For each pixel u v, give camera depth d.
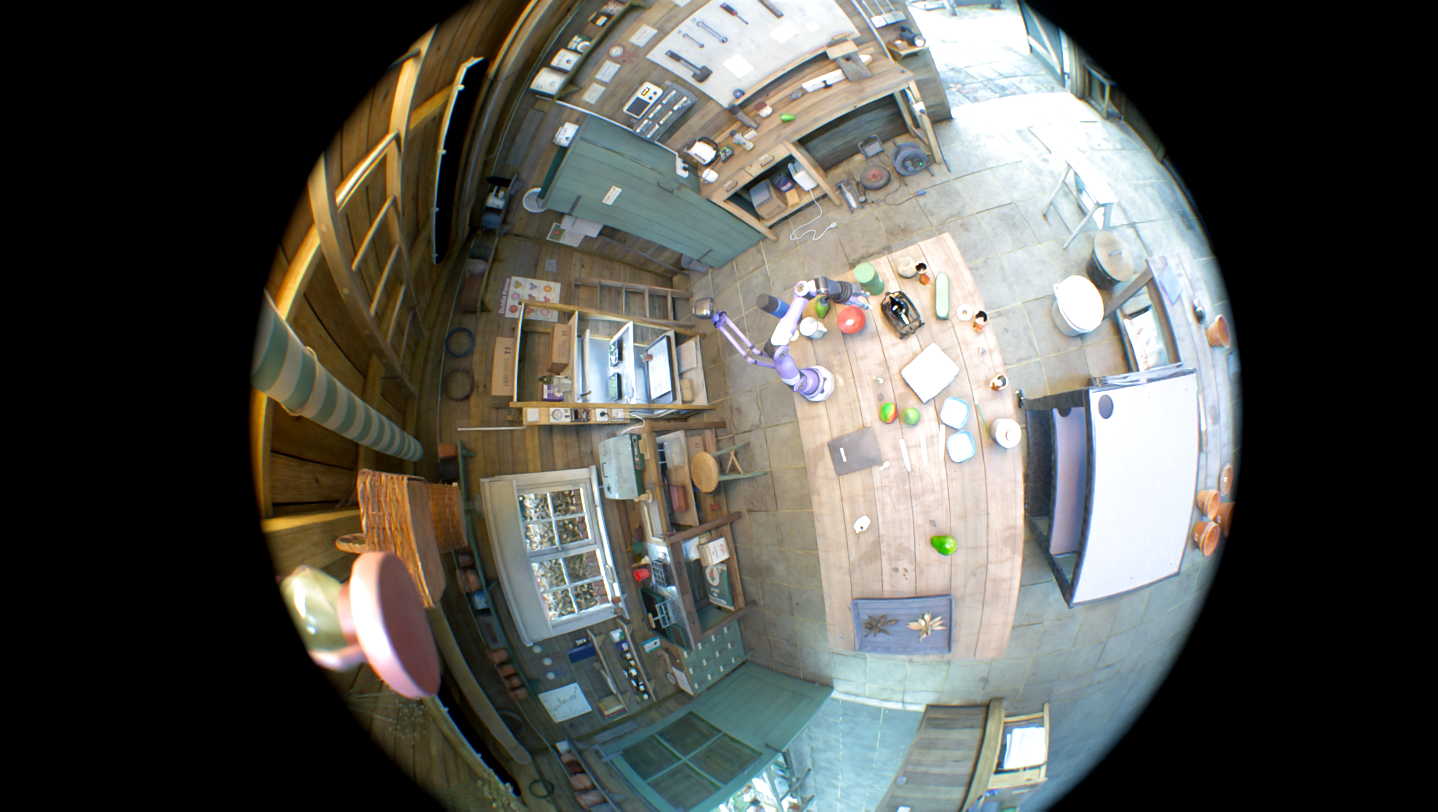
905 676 1.445
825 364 1.205
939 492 0.887
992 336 0.748
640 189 1.544
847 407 1.142
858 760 1.441
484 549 1.341
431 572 0.284
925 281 0.882
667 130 1.348
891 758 1.219
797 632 2.154
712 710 1.739
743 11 0.431
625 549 2.230
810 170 1.504
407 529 0.242
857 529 1.093
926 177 1.376
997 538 0.716
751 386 2.508
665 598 1.991
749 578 2.535
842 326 1.102
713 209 1.908
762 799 1.338
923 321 0.921
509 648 1.076
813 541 2.101
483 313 1.609
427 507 0.369
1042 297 1.005
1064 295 0.777
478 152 0.609
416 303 0.713
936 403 0.904
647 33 0.507
